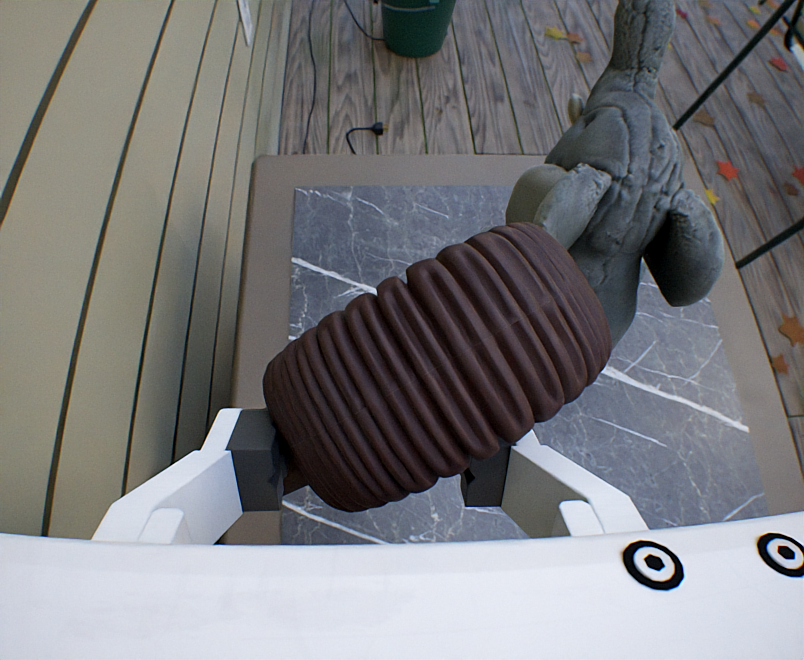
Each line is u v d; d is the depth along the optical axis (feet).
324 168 1.822
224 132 2.579
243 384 1.466
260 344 1.521
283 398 0.304
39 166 1.009
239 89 2.906
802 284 4.064
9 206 0.912
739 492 1.383
